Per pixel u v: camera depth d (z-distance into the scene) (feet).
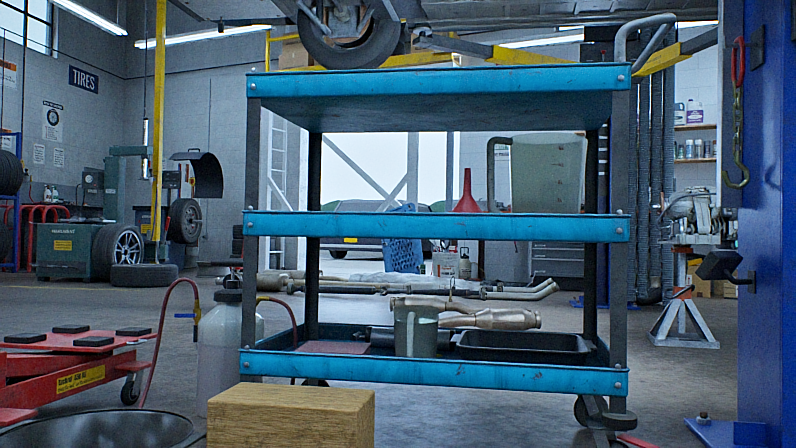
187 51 34.063
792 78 4.961
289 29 31.142
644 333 11.924
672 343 10.503
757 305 5.415
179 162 33.996
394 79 4.657
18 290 18.313
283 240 30.086
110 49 34.861
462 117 5.451
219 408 4.016
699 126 22.221
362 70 4.688
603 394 4.350
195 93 33.721
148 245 24.088
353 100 4.854
